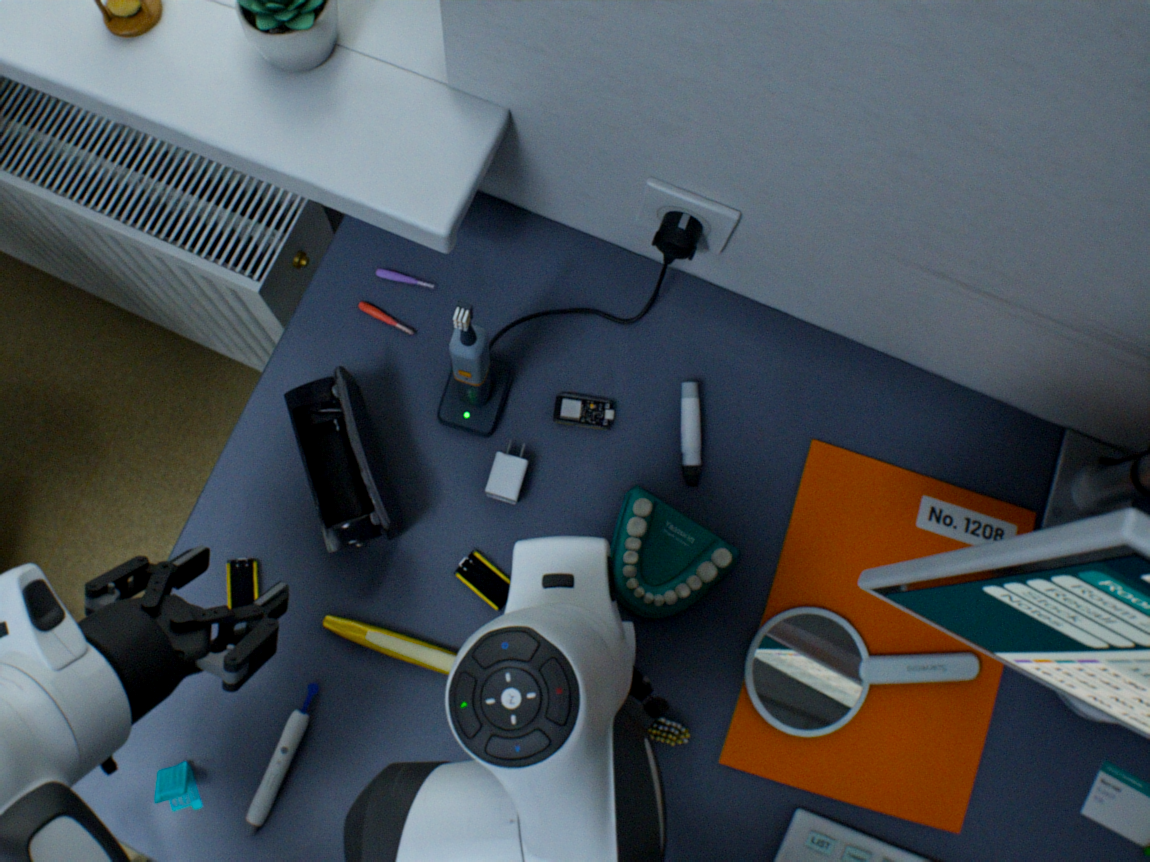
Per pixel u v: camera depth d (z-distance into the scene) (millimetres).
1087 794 802
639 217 896
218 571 894
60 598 1606
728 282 964
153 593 668
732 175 779
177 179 1109
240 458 929
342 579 890
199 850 810
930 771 813
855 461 909
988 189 644
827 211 764
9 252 1651
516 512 908
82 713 532
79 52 863
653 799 499
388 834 508
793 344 955
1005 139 590
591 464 921
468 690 489
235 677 625
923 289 807
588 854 478
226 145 828
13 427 1708
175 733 845
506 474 890
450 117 831
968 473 908
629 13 647
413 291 982
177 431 1701
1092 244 642
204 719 849
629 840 483
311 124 832
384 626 875
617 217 939
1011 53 522
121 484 1671
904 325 881
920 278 793
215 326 1388
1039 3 479
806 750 824
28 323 1774
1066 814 797
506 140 891
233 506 914
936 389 937
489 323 969
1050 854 786
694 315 967
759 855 800
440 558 895
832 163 702
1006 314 781
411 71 848
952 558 506
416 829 507
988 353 857
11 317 1778
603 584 628
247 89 845
